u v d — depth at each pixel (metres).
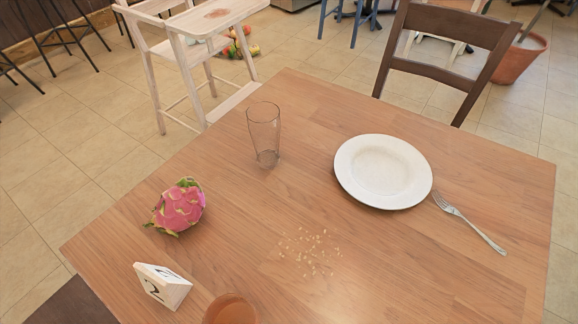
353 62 2.196
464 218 0.468
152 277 0.353
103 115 1.847
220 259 0.442
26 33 2.273
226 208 0.504
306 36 2.511
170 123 1.773
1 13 2.070
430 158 0.569
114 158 1.585
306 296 0.403
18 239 1.262
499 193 0.509
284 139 0.617
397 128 0.630
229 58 2.290
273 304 0.397
